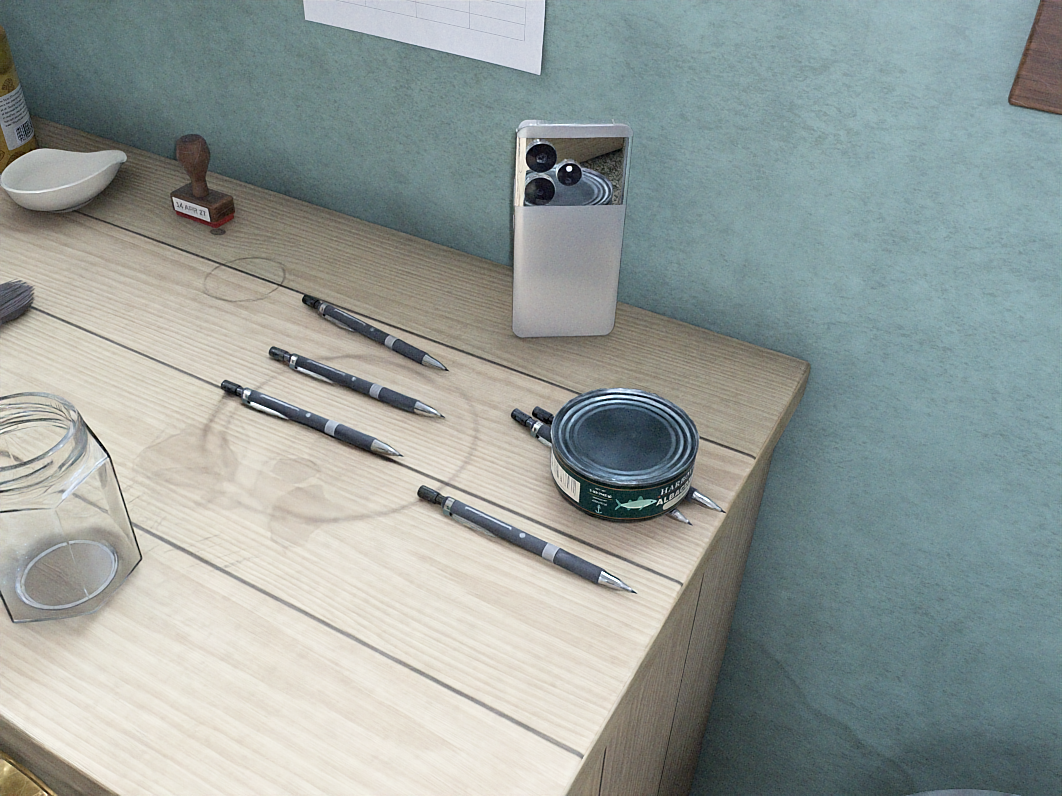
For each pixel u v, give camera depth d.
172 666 0.484
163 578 0.528
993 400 0.650
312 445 0.615
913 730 0.851
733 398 0.665
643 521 0.572
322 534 0.556
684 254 0.709
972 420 0.666
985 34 0.537
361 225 0.838
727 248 0.689
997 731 0.803
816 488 0.763
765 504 0.797
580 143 0.623
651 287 0.739
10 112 0.878
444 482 0.593
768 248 0.673
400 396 0.641
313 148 0.835
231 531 0.556
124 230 0.820
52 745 0.449
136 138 0.944
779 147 0.631
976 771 0.839
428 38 0.716
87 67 0.924
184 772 0.440
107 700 0.468
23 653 0.487
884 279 0.643
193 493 0.579
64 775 0.457
